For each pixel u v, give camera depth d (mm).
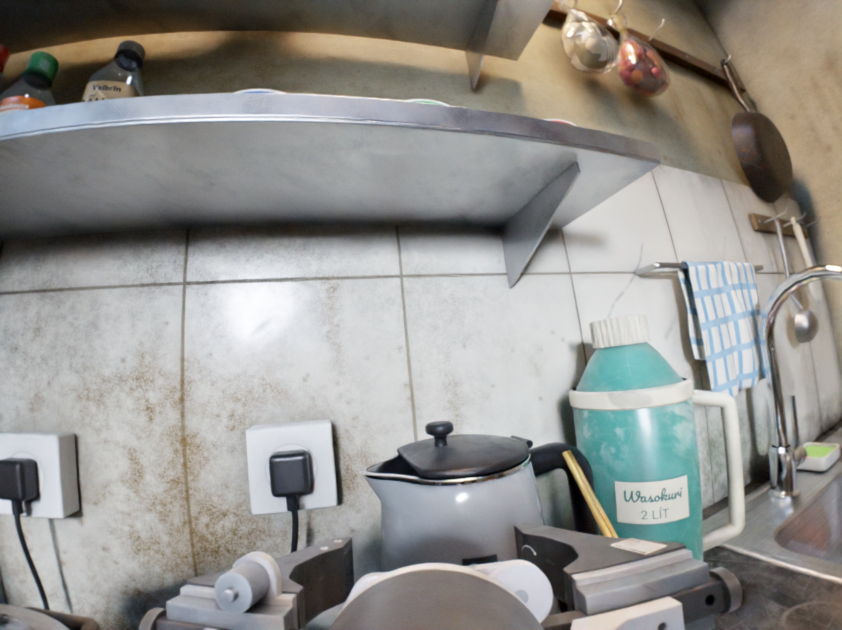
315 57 464
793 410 439
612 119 584
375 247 411
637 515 269
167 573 286
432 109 253
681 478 263
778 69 705
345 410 364
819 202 672
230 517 314
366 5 423
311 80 453
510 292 439
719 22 840
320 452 320
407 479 228
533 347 430
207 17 399
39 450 255
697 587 72
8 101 237
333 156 272
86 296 323
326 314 381
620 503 281
